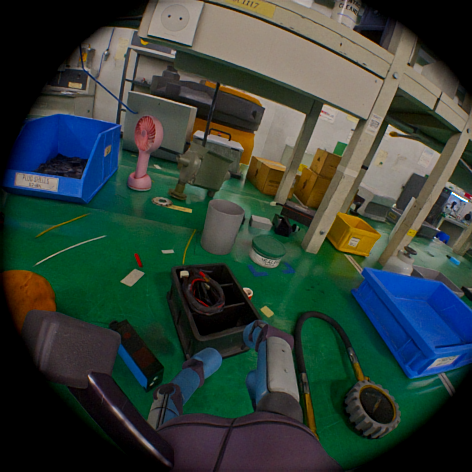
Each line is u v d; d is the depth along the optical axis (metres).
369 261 0.715
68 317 0.052
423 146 3.805
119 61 2.610
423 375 0.331
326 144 3.582
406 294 0.543
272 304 0.399
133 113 0.854
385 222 1.299
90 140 0.650
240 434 0.066
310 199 1.047
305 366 0.296
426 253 1.046
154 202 0.593
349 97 0.443
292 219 0.829
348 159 0.518
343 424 0.243
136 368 0.212
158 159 0.974
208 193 0.758
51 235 0.361
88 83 2.503
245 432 0.066
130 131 0.919
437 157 3.952
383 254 0.721
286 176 0.895
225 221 0.438
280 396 0.083
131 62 2.646
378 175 3.982
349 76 0.422
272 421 0.070
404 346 0.352
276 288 0.443
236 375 0.266
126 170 0.745
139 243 0.429
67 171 0.545
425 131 0.848
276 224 0.684
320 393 0.275
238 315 0.311
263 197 0.963
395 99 0.641
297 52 0.391
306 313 0.387
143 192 0.636
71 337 0.051
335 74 0.418
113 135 0.594
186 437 0.064
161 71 2.729
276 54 0.389
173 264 0.409
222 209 0.504
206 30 0.354
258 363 0.110
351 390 0.266
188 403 0.220
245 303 0.303
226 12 0.342
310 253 0.629
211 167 0.663
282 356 0.109
